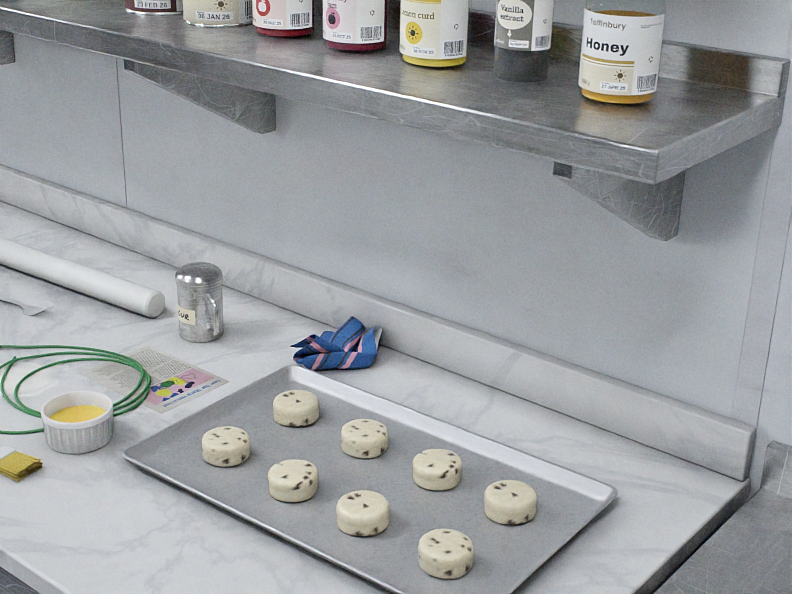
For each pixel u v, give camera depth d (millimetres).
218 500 1385
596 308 1579
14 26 1714
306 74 1376
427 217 1720
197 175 2020
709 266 1454
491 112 1230
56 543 1335
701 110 1256
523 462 1496
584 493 1446
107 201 2193
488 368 1694
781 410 1449
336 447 1537
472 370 1714
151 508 1403
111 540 1343
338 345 1784
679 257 1476
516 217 1618
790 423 1447
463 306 1726
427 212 1717
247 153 1924
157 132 2055
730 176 1401
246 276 1973
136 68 1619
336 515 1395
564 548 1347
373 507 1360
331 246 1864
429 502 1424
